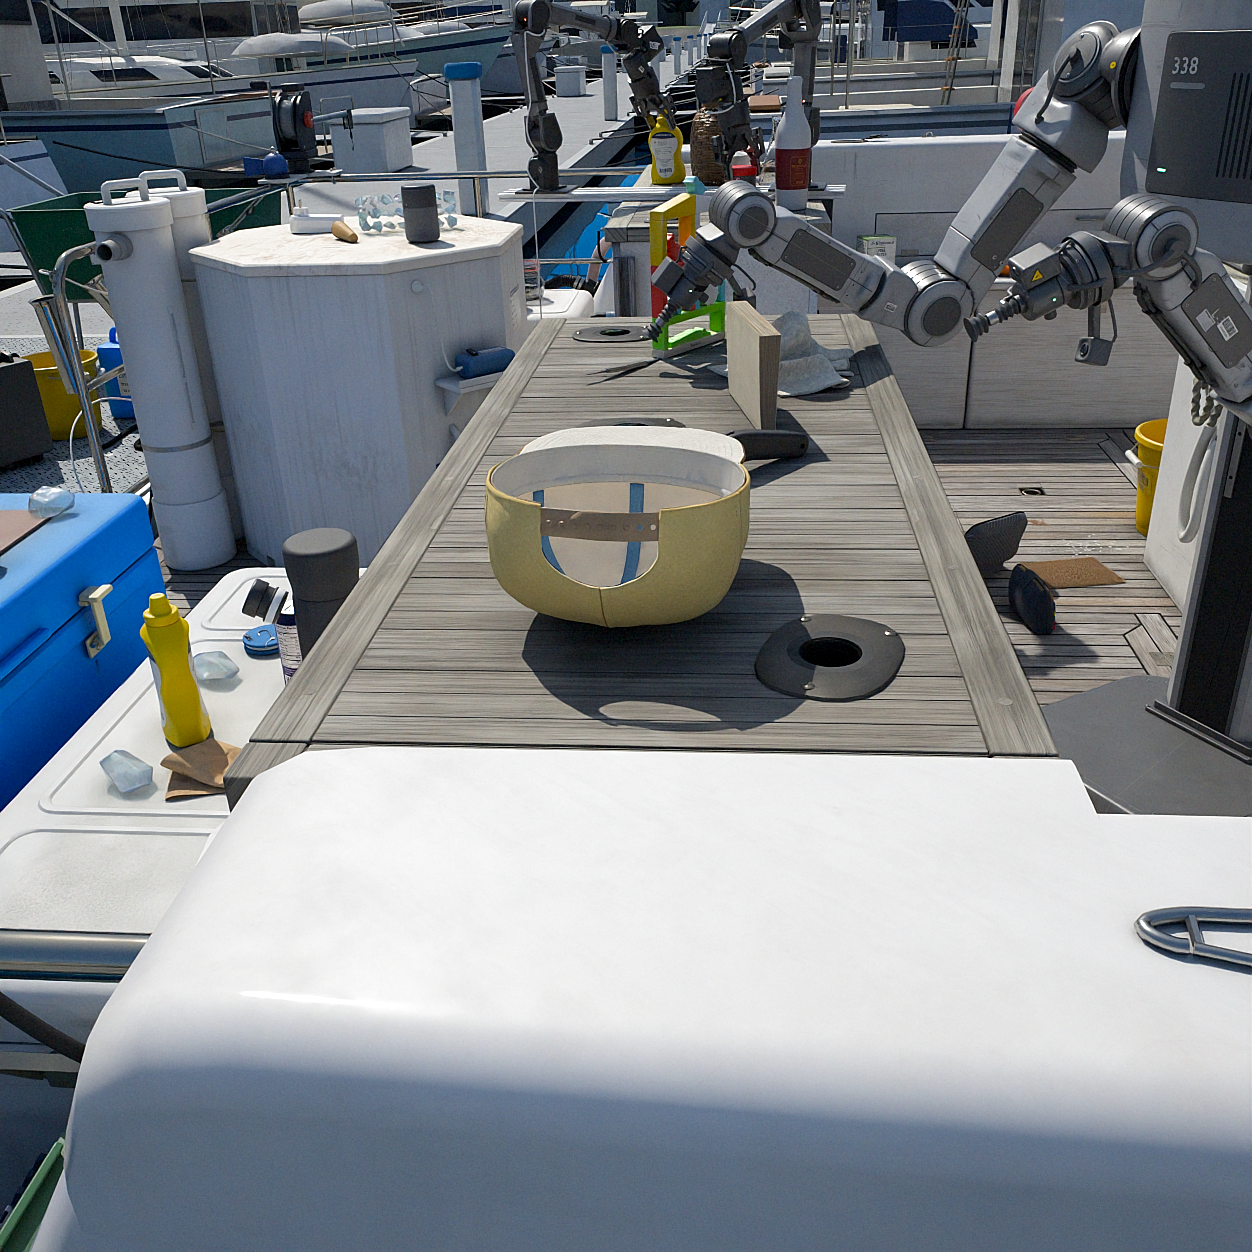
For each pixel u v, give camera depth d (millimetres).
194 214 2903
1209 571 1652
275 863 562
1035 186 1499
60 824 1353
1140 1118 424
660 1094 445
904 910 514
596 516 752
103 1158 493
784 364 1388
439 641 849
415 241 2778
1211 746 1704
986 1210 437
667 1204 459
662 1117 444
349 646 845
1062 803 581
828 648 832
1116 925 502
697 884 535
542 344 1654
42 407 3867
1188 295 1117
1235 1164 417
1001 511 3257
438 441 2817
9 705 1531
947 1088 435
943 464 3620
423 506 1094
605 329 1709
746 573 936
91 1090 483
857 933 502
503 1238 481
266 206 5015
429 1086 456
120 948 596
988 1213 437
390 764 632
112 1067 480
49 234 4785
